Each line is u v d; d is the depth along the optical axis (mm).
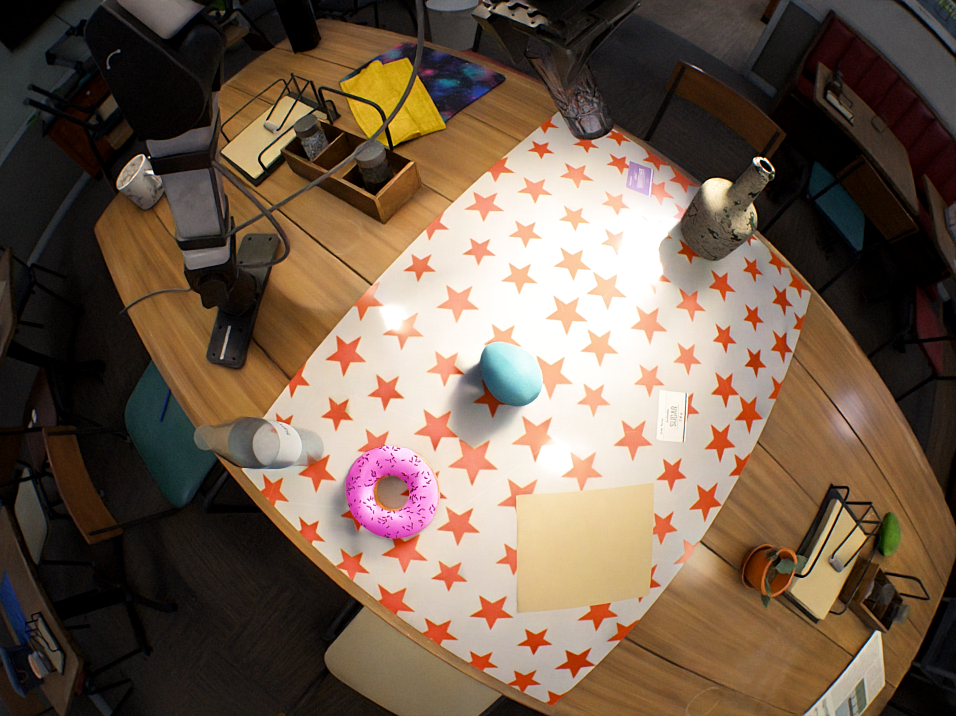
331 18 1966
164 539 1231
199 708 990
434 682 593
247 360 479
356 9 1396
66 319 1492
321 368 473
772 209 1613
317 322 490
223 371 475
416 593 410
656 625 395
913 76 731
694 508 429
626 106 1748
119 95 119
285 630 1167
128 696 923
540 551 421
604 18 202
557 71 264
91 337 1459
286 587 1217
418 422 458
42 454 854
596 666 383
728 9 2355
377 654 613
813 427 452
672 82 739
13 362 1425
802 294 499
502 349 426
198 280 369
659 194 534
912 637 301
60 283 1562
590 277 499
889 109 1026
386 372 471
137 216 551
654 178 542
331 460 447
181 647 1091
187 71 138
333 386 468
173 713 948
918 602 328
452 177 540
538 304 491
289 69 633
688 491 435
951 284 1373
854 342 484
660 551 418
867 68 968
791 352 476
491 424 457
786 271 509
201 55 149
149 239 534
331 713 1066
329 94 599
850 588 361
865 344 1438
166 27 105
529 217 520
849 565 367
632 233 516
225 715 1000
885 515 386
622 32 1981
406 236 517
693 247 501
